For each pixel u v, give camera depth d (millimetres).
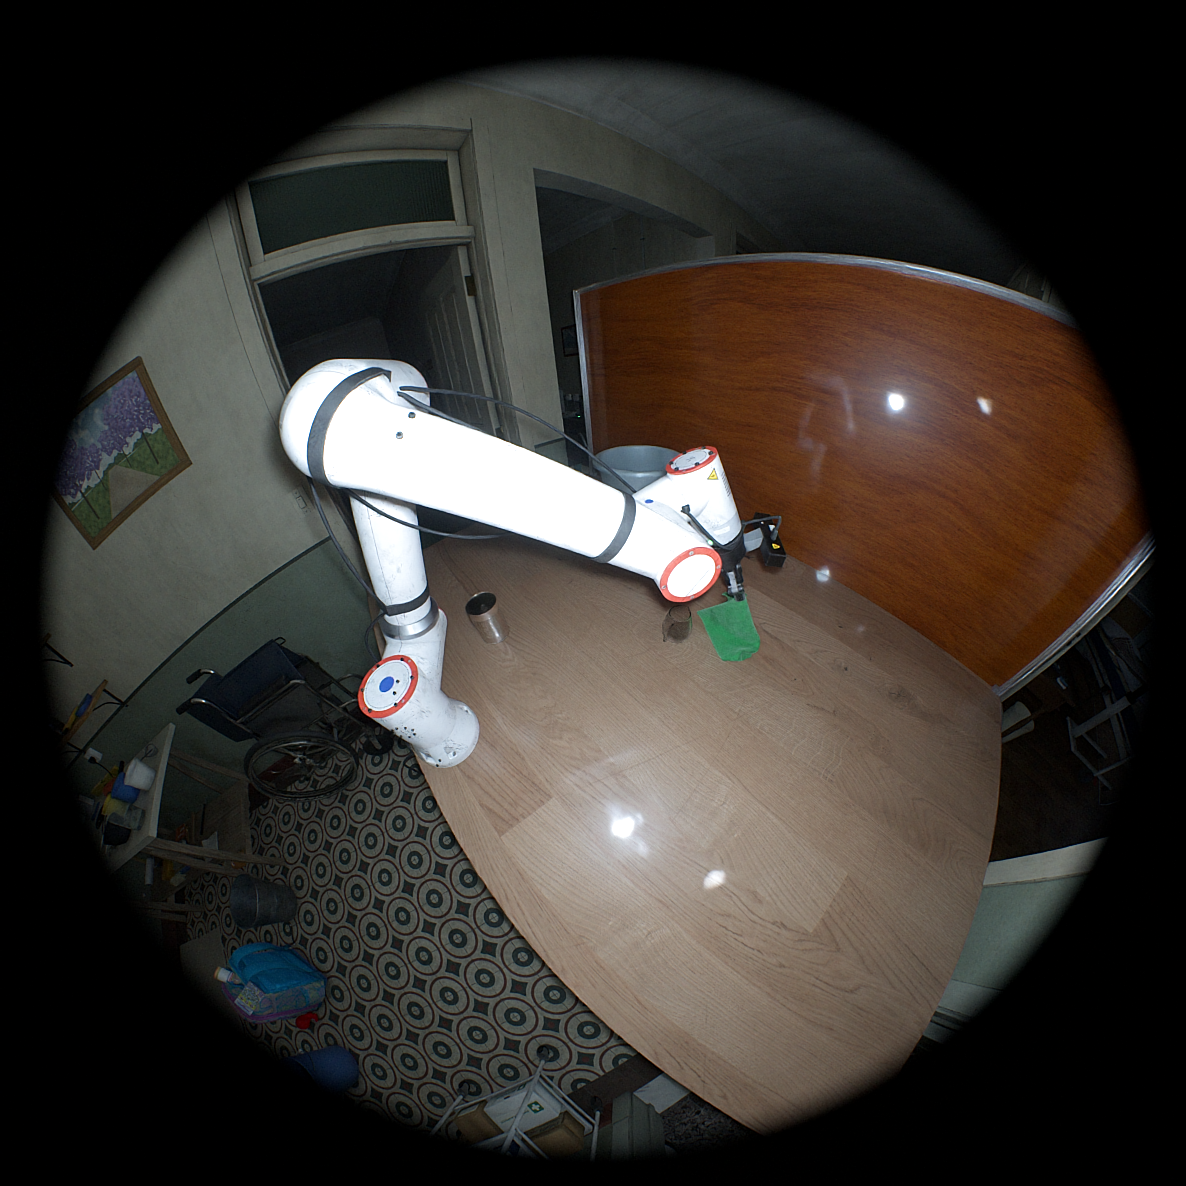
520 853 382
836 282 310
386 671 402
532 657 666
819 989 157
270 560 756
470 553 995
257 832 800
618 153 429
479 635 723
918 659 539
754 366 606
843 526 675
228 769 776
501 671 643
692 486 372
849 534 671
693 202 750
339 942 543
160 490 321
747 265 412
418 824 1023
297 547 823
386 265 1267
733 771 454
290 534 780
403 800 1097
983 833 212
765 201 767
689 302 591
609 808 433
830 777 409
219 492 504
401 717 366
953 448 336
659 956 254
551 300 2249
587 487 247
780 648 627
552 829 411
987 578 375
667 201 710
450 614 784
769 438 711
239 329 284
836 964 178
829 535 725
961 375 238
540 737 532
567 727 544
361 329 2414
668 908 308
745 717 524
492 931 719
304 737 847
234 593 679
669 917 298
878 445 484
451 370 1258
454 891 826
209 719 567
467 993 510
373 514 298
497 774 481
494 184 402
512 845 391
